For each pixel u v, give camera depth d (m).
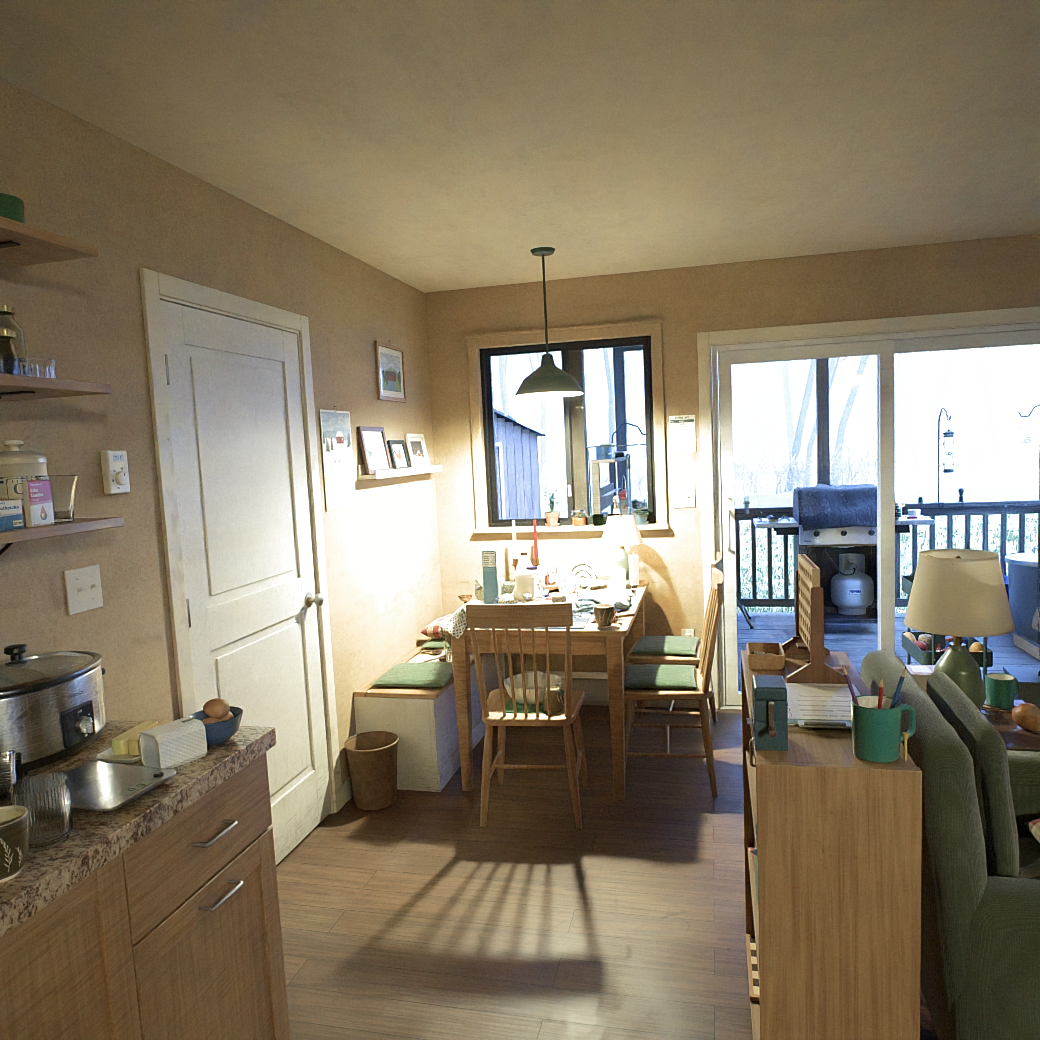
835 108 2.247
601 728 4.210
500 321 4.494
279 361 3.041
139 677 2.245
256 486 2.860
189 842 1.496
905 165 2.758
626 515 4.302
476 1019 2.094
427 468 4.296
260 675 2.856
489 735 3.158
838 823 1.408
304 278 3.221
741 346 4.217
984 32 1.846
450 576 4.727
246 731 1.731
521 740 4.092
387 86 1.987
